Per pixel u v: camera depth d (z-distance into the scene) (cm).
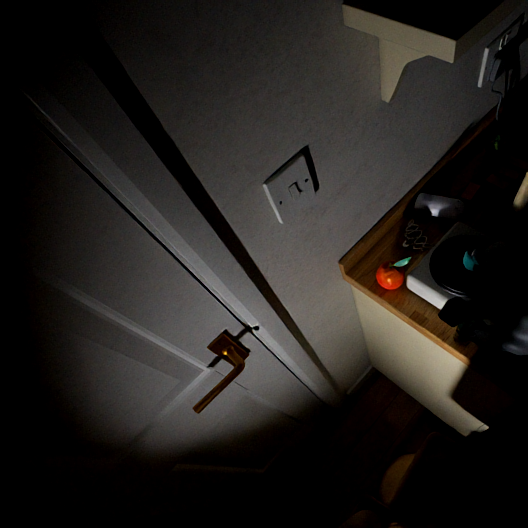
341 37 46.7
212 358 65.8
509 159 91.6
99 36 28.8
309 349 97.1
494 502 49.8
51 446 49.9
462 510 49.8
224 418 84.3
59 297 39.2
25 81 26.3
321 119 52.3
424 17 40.2
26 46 25.1
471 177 93.1
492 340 33.6
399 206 85.9
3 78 26.1
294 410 116.6
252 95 41.8
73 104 28.9
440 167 90.3
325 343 103.4
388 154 71.5
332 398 137.3
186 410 69.1
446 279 71.8
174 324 53.6
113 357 48.8
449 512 49.8
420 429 152.9
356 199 72.0
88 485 59.6
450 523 49.2
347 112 55.6
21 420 43.6
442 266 73.3
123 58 30.8
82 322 42.7
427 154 84.4
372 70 54.6
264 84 42.2
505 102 93.5
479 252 33.9
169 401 64.8
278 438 121.3
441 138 85.2
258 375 83.5
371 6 42.5
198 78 36.3
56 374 43.6
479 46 74.5
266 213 54.7
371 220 81.9
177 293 50.6
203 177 43.1
